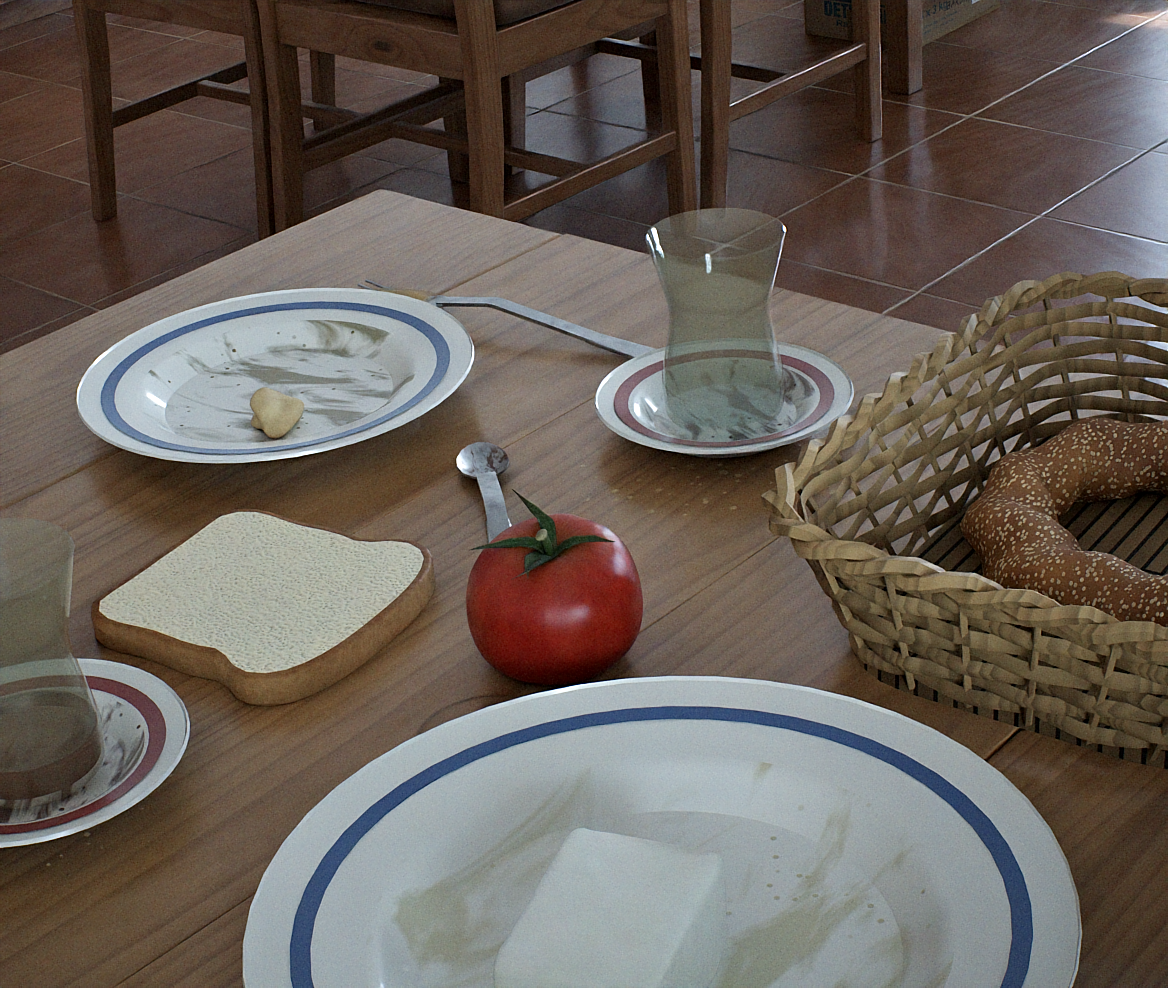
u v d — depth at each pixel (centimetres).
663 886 62.6
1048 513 82.5
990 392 89.4
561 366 104.9
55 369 109.8
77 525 94.3
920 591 71.8
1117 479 85.9
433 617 84.9
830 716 72.5
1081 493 86.2
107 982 66.4
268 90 308.3
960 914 63.3
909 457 85.0
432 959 65.5
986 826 66.4
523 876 68.9
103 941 68.2
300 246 122.4
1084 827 69.2
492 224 122.9
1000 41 392.1
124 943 68.1
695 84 382.9
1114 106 354.9
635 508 91.5
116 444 96.6
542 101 381.3
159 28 449.4
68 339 113.2
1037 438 92.6
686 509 91.0
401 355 104.6
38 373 109.5
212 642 82.0
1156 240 301.9
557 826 70.9
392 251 120.5
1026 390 91.8
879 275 298.7
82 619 86.9
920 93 368.5
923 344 103.6
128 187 359.4
